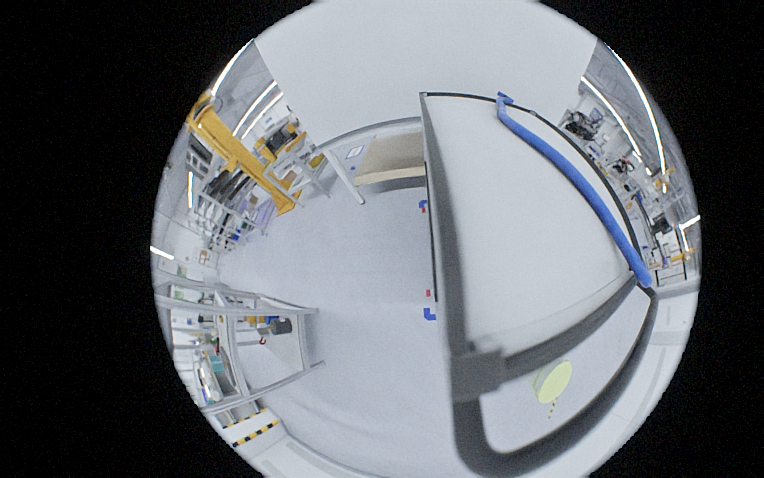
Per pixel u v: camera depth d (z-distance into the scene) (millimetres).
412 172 1010
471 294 77
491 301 75
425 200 1185
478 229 90
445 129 146
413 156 1095
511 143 135
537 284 75
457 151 122
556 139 175
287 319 634
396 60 164
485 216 93
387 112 432
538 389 358
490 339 67
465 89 312
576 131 1141
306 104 223
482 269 81
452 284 62
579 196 102
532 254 82
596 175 134
